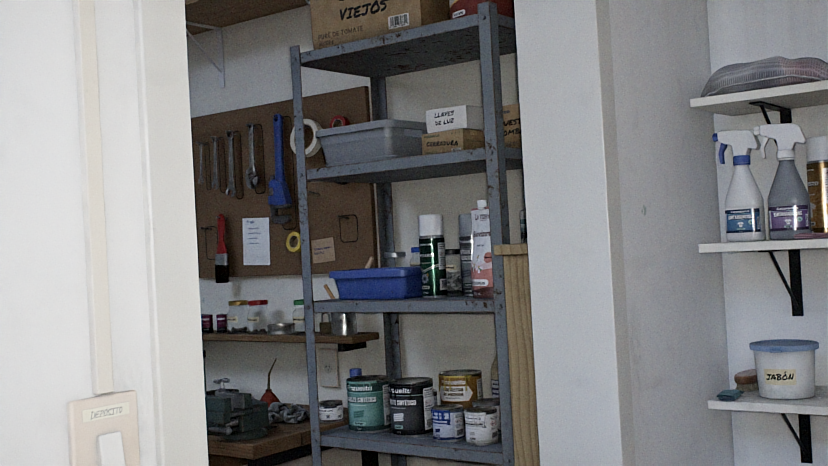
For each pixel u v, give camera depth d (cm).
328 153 250.9
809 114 210.9
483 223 228.4
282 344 307.8
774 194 197.8
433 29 225.2
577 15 177.5
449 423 231.3
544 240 182.6
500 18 219.7
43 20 87.6
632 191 186.0
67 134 88.9
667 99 202.1
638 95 190.5
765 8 216.0
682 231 204.8
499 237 215.3
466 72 263.9
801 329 212.9
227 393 251.2
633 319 183.3
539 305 183.5
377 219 283.6
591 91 176.2
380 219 277.7
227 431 237.9
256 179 304.9
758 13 217.0
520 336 199.1
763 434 218.3
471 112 232.4
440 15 241.3
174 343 96.1
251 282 315.6
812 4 210.1
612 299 174.6
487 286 223.6
